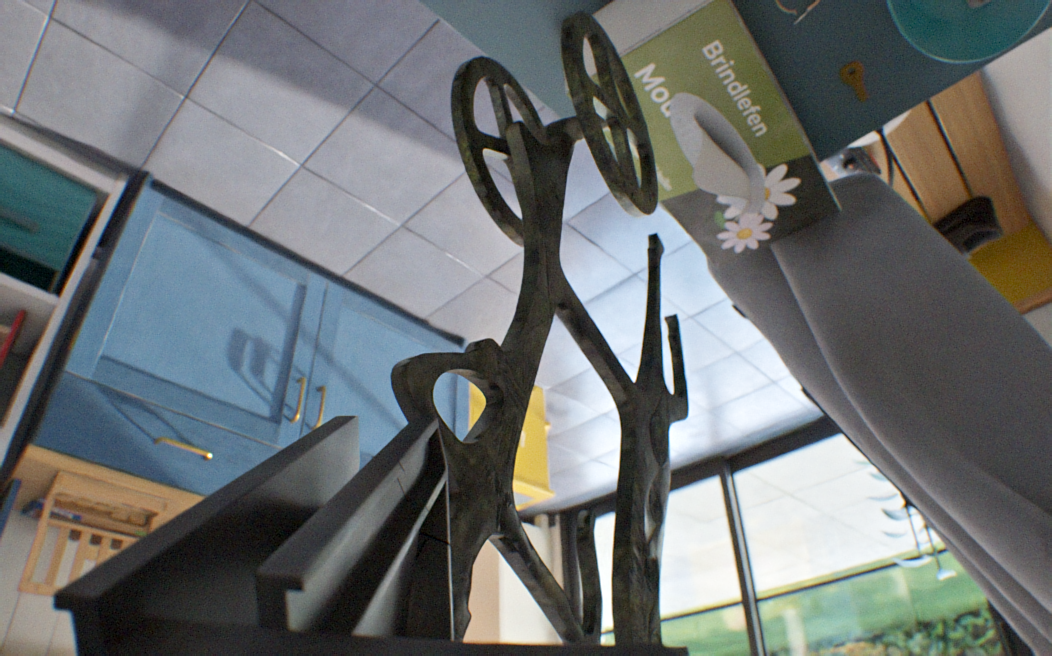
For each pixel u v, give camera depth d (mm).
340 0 1298
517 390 167
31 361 1334
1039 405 386
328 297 1913
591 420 2900
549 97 483
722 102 409
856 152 896
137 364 1399
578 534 190
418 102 1525
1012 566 319
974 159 1116
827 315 474
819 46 448
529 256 200
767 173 460
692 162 450
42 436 1179
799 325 541
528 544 157
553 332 2333
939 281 451
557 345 2402
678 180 464
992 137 1072
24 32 1284
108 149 1569
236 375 1584
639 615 207
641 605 209
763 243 522
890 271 471
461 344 2325
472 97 233
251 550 82
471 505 138
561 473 3379
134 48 1344
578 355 2462
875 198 524
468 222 1868
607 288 2139
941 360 434
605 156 209
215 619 71
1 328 1330
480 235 1914
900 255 474
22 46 1310
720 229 507
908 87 475
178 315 1529
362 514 78
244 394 1579
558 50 450
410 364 132
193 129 1542
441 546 117
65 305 1385
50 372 1556
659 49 376
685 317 2287
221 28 1327
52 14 1257
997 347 412
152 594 59
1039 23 426
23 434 1476
